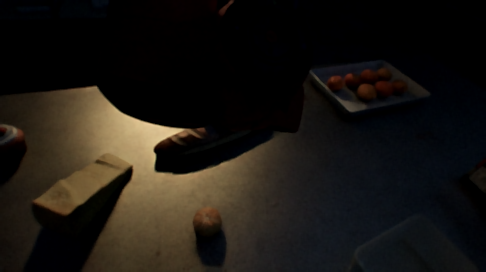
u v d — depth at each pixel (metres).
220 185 0.605
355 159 0.703
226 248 0.504
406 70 1.094
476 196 0.653
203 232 0.491
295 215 0.568
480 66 3.190
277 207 0.578
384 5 4.607
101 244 0.487
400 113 0.872
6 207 0.522
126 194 0.565
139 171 0.611
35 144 0.638
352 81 0.917
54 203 0.467
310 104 0.860
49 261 0.460
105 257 0.472
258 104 0.201
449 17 4.439
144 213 0.538
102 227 0.510
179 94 0.201
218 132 0.390
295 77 0.184
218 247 0.504
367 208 0.597
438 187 0.661
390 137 0.781
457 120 0.874
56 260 0.462
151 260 0.476
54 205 0.461
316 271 0.489
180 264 0.476
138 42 0.192
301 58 0.185
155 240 0.502
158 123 0.256
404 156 0.729
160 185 0.589
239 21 0.171
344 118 0.825
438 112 0.897
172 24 0.192
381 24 3.921
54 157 0.616
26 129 0.670
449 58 3.278
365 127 0.803
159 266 0.470
